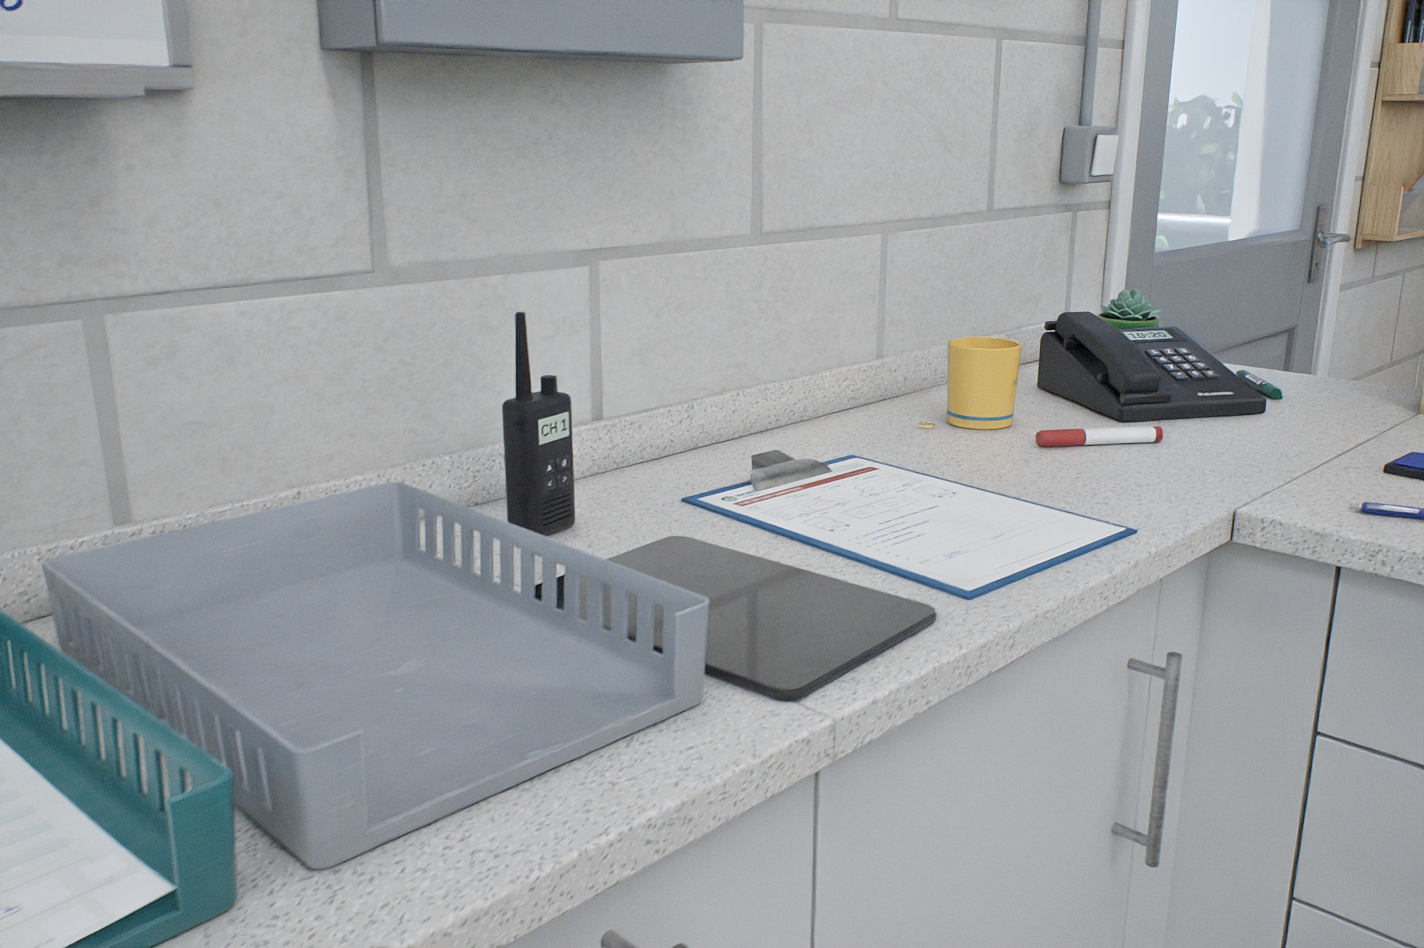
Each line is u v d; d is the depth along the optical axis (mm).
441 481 1073
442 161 1033
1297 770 1136
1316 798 1129
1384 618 1056
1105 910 1141
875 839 830
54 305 842
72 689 642
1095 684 1031
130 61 831
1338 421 1409
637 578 759
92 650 740
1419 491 1147
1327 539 1042
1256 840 1177
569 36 986
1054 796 1016
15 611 845
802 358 1414
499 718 707
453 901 549
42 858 572
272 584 890
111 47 821
